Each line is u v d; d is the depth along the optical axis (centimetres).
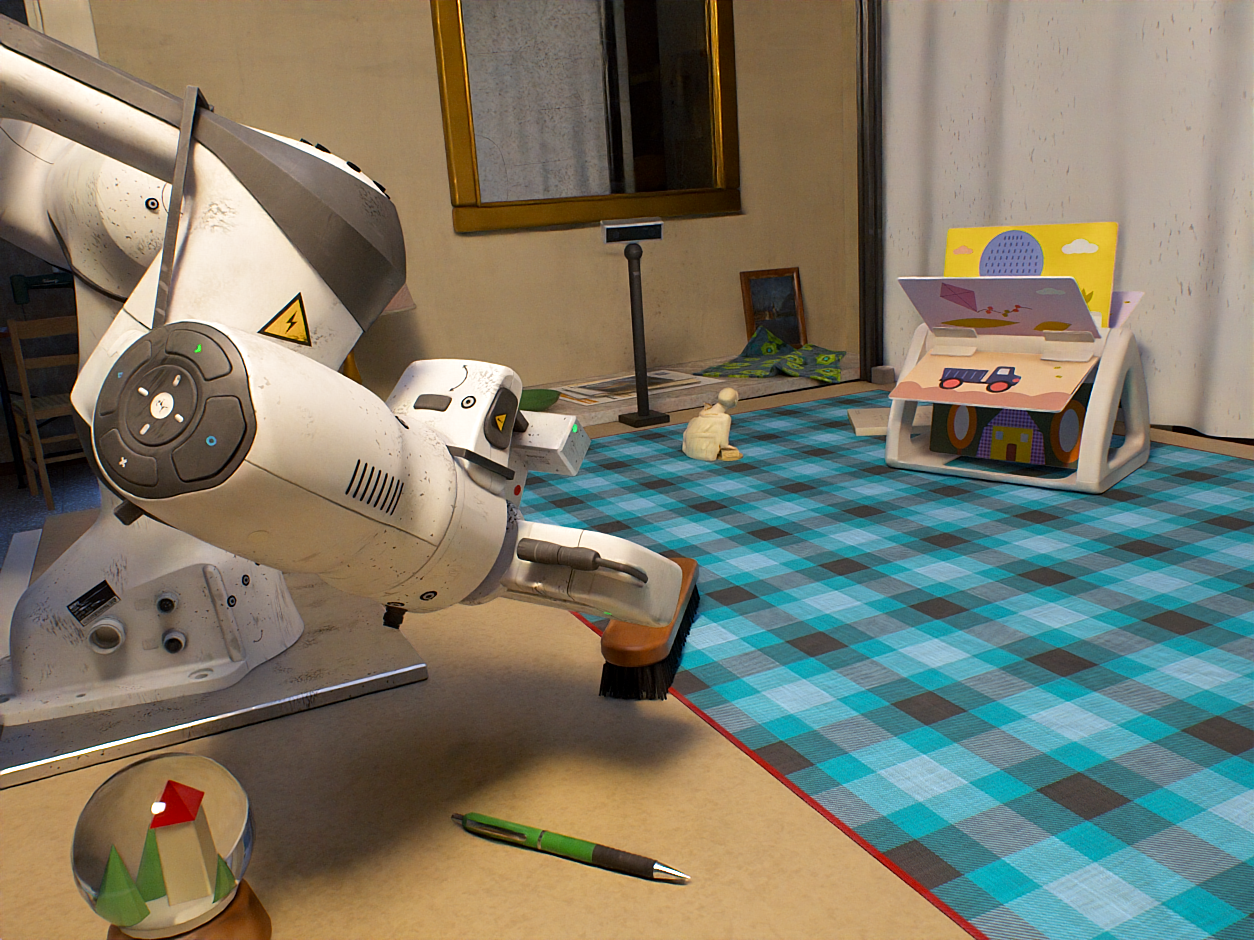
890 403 157.5
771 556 93.9
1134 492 105.2
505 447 51.1
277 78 167.1
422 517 45.1
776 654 73.7
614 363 206.2
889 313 174.3
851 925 46.1
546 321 197.5
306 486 38.9
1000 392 107.1
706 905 48.1
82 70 43.3
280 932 48.3
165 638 71.6
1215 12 118.5
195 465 36.7
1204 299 125.5
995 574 85.8
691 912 47.7
